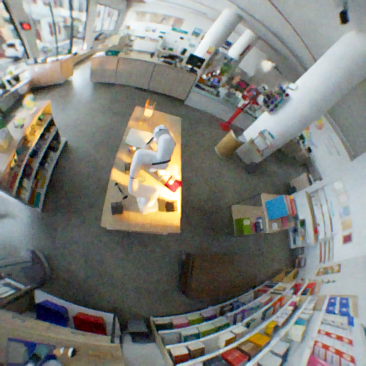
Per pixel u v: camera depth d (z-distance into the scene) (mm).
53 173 1304
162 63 2262
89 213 1404
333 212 1960
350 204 1386
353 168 1359
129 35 2850
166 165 577
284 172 4454
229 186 2657
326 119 5336
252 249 2225
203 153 2747
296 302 733
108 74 2206
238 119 3842
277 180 3829
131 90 2766
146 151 548
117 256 1340
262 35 2436
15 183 478
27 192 705
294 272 1877
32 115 587
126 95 2608
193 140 2798
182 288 1331
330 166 5531
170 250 1661
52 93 1628
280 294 1191
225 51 6409
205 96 3162
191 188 2245
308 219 2446
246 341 403
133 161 545
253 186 3036
